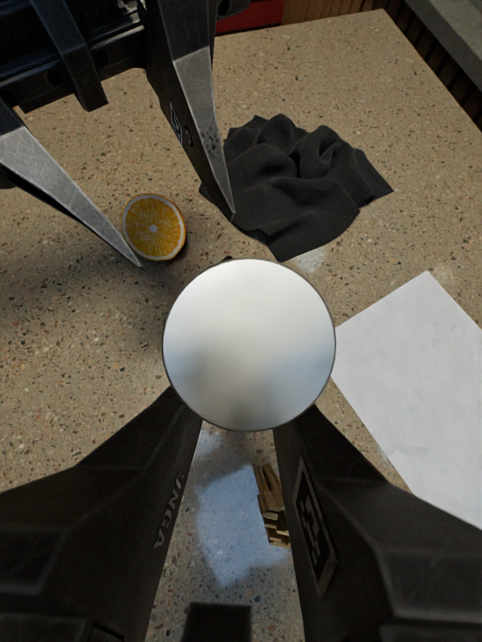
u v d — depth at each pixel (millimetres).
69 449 281
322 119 442
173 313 56
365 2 699
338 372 314
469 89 538
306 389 57
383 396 307
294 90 462
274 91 459
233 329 56
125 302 333
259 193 375
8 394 295
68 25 87
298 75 474
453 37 519
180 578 250
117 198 381
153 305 333
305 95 459
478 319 341
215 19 106
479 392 312
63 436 284
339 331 329
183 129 117
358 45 505
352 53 497
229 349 56
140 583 60
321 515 50
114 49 103
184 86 97
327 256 362
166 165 402
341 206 371
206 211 379
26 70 95
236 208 371
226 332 56
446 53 557
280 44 499
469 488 281
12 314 324
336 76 476
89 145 409
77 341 316
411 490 278
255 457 284
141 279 343
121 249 100
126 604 53
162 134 421
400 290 349
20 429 285
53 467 275
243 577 252
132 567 55
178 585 249
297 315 57
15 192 378
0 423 286
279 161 378
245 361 57
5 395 295
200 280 56
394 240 374
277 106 448
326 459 59
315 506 54
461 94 550
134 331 322
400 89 471
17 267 343
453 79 562
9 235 357
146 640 236
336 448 62
